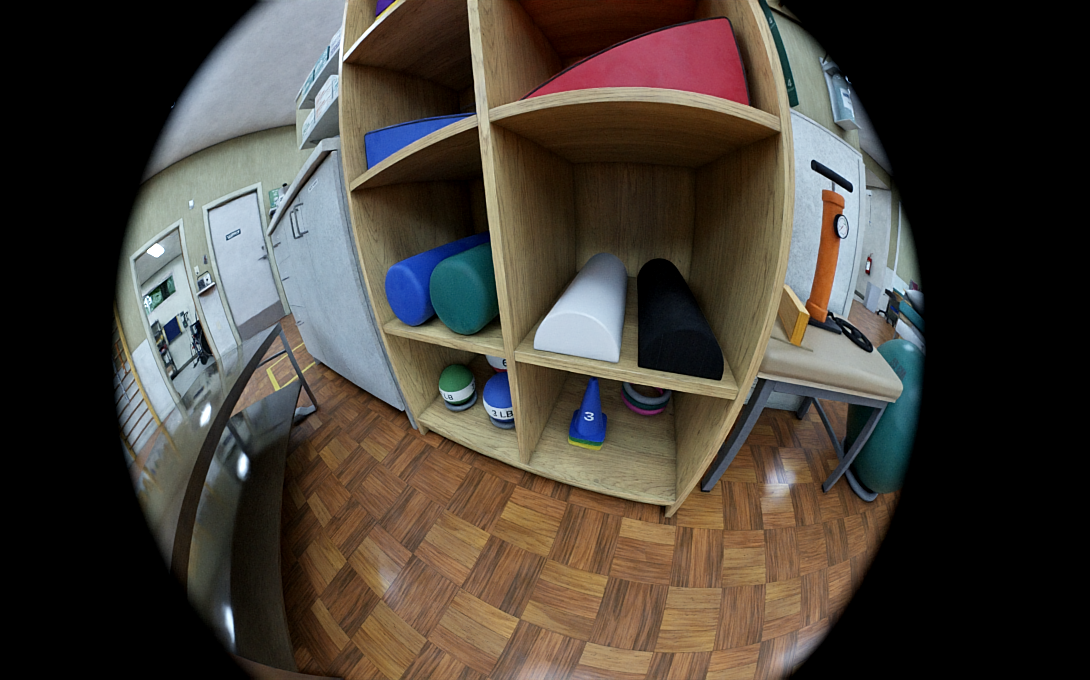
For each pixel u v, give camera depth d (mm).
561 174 553
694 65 132
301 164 1217
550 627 302
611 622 287
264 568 192
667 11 150
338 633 216
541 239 478
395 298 532
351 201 434
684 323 297
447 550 464
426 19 219
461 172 618
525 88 318
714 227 393
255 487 362
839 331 235
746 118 117
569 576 396
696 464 373
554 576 401
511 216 353
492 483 628
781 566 194
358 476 635
